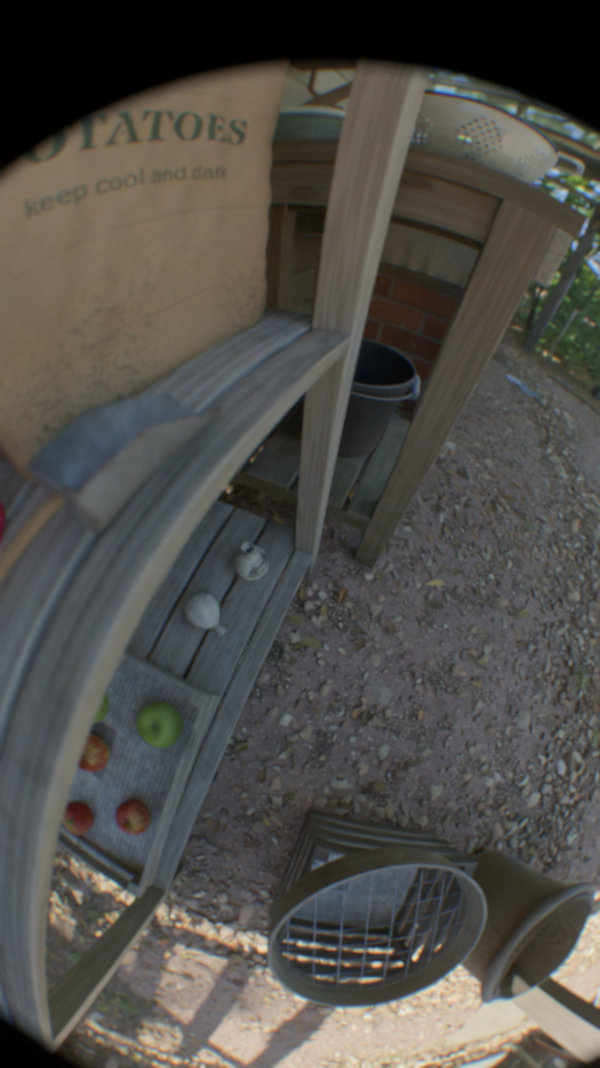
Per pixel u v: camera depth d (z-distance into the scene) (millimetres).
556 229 79
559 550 1012
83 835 360
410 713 716
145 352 142
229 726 523
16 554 81
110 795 419
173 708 482
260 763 630
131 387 150
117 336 114
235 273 150
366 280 175
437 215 127
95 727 465
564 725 749
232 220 100
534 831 616
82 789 407
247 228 115
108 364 123
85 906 353
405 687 739
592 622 909
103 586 115
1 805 64
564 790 672
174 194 51
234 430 157
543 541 991
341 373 274
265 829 565
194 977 318
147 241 73
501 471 1108
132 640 551
